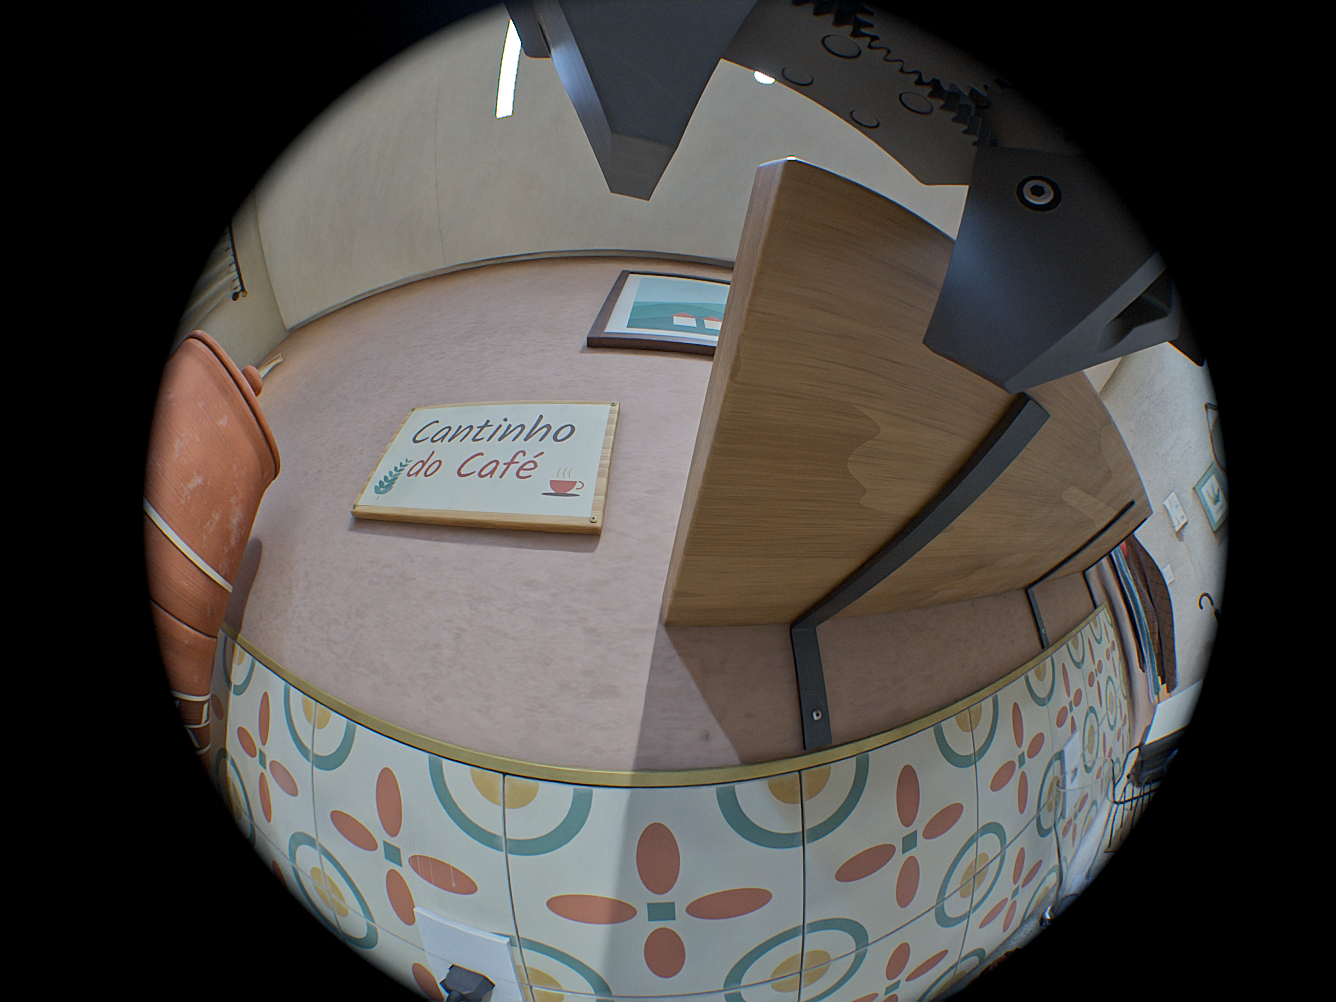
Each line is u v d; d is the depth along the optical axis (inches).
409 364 15.54
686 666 8.63
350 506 9.29
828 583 7.10
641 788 6.26
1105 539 8.50
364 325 20.37
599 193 24.87
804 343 2.54
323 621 6.52
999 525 5.47
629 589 9.72
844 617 9.78
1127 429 27.54
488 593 8.83
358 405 12.86
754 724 7.86
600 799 5.91
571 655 8.31
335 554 8.01
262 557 6.42
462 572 9.01
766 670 8.81
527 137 16.55
